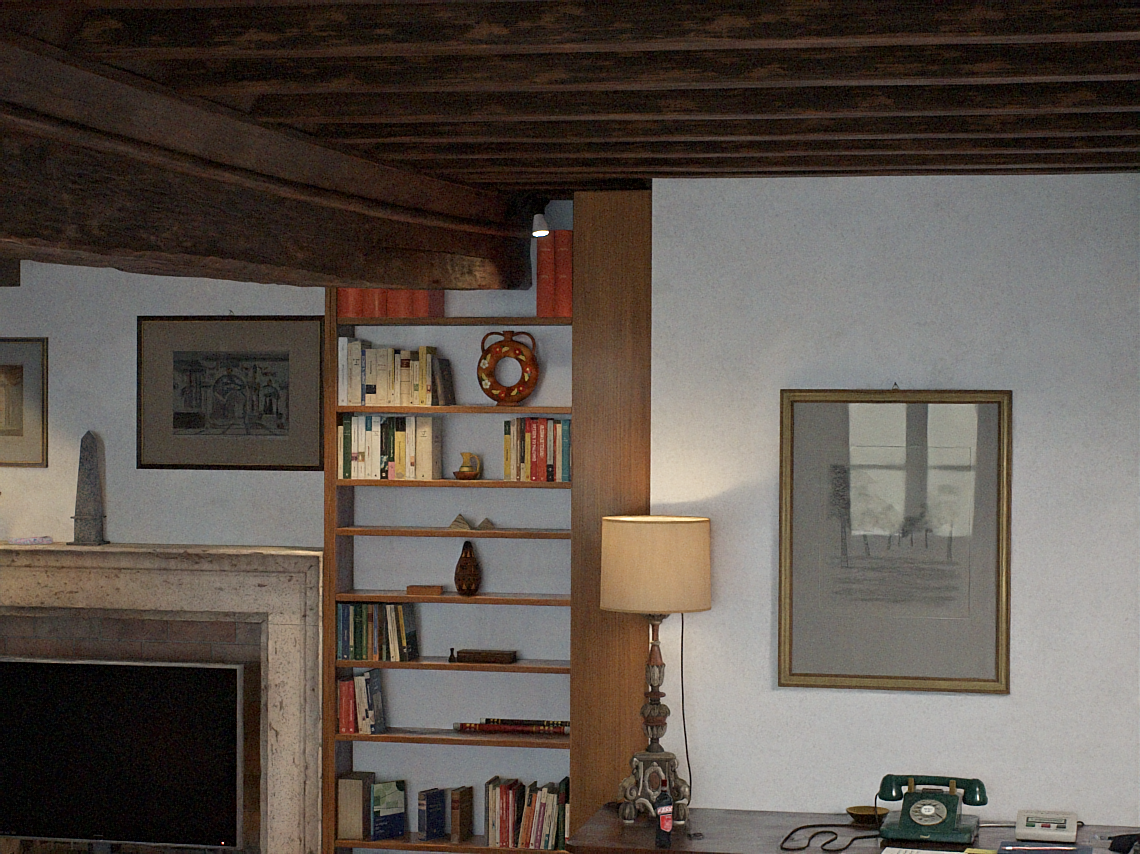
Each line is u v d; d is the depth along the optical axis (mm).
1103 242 5461
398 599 6973
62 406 7415
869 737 5594
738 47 3242
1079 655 5487
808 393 5588
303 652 7076
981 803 5300
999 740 5529
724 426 5658
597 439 5740
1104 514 5470
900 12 3136
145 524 7361
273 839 7106
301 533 7251
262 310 7268
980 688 5513
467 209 6107
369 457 7010
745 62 3610
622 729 5738
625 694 5735
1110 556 5468
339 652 7038
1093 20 3084
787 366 5623
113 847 7151
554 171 5657
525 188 6292
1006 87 3946
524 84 3685
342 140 4654
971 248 5526
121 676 7099
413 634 7086
